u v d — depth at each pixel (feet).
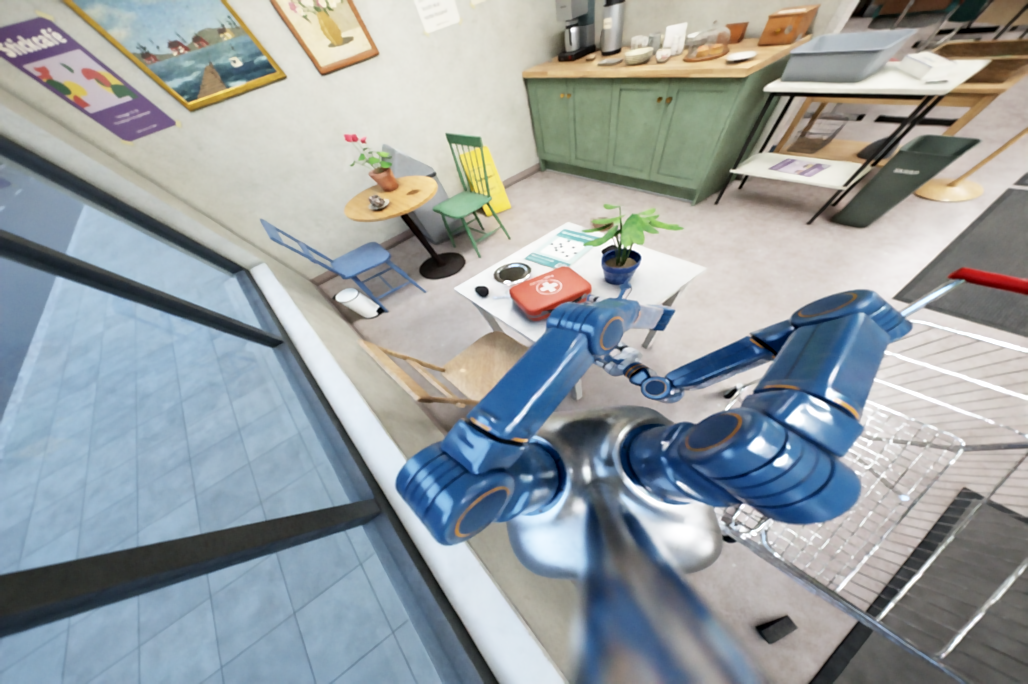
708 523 1.292
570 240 3.710
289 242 7.215
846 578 2.033
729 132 5.728
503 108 7.873
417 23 5.735
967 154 6.518
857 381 0.988
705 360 1.686
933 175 4.680
